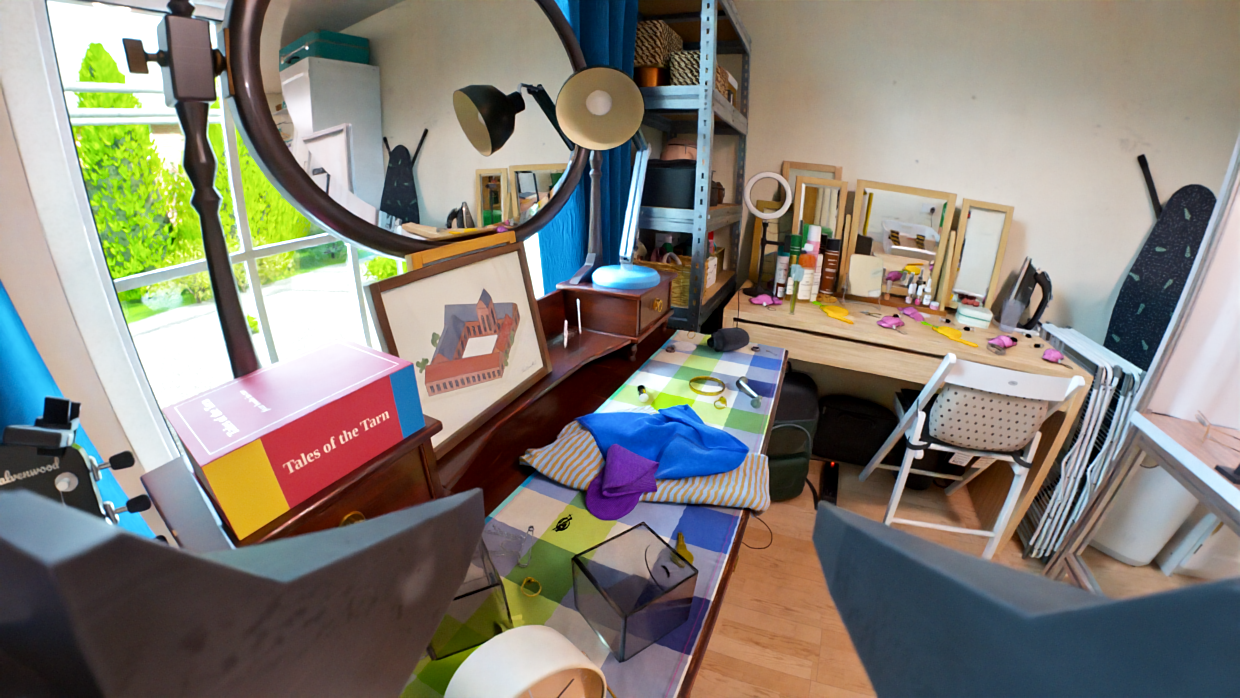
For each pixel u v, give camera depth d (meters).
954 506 1.474
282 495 0.265
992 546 1.113
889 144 1.434
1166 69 0.865
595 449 0.592
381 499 0.359
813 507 1.550
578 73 0.601
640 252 1.432
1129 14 0.864
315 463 0.290
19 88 0.263
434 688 0.286
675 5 1.207
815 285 1.497
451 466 0.485
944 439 1.120
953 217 1.414
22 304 0.262
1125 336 1.118
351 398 0.314
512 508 0.504
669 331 1.101
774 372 0.879
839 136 1.511
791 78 1.504
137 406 0.444
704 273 1.293
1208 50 0.778
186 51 0.224
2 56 0.241
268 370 0.343
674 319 1.358
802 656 0.980
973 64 1.180
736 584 1.235
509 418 0.600
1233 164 0.539
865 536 0.069
